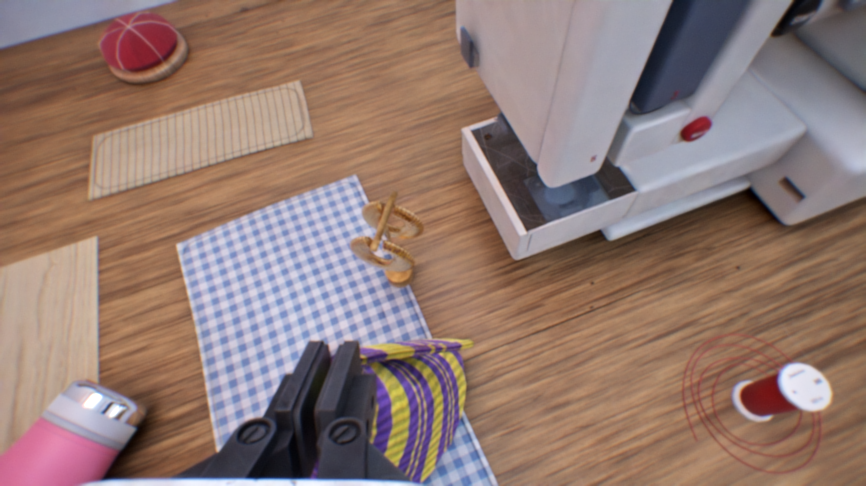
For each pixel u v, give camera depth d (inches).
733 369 12.73
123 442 11.87
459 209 15.77
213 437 12.65
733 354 12.92
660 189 12.13
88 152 18.03
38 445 10.62
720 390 12.48
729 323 13.35
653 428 12.13
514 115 8.94
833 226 14.65
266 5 22.08
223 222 16.07
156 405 13.15
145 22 19.08
